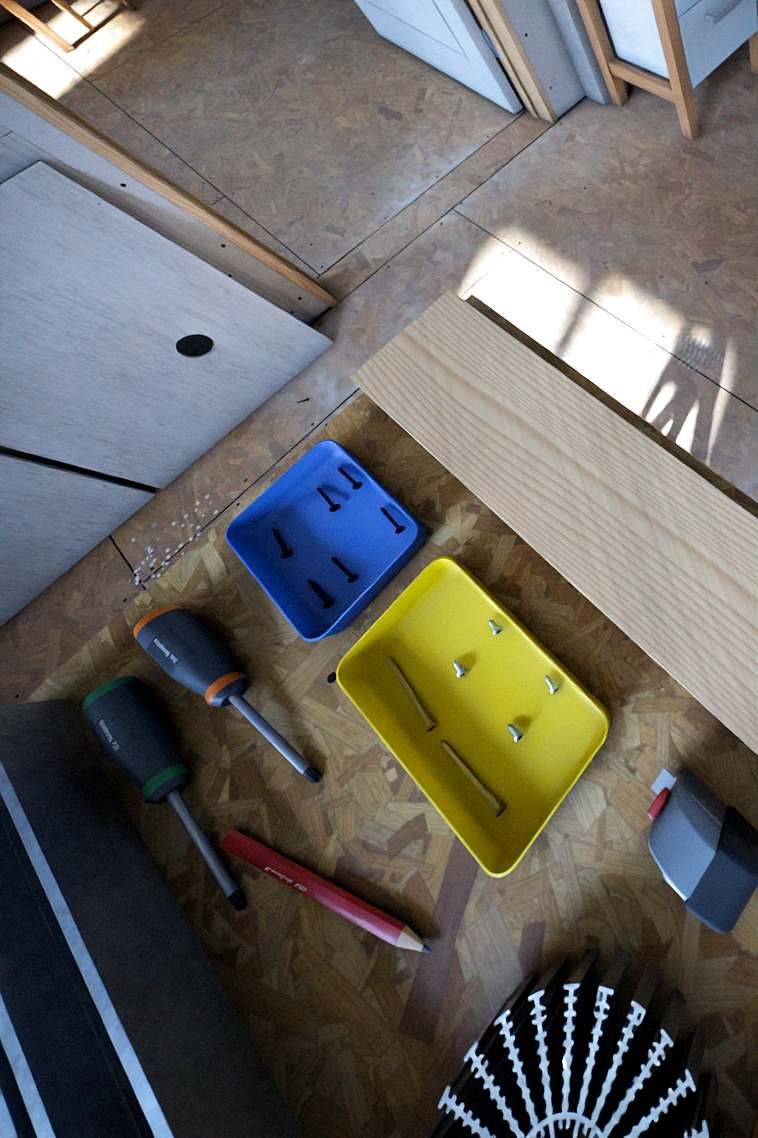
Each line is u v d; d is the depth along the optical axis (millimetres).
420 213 1736
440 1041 311
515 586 422
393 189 1797
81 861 335
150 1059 284
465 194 1759
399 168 1842
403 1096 302
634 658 393
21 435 1129
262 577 419
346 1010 320
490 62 1743
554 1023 296
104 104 2153
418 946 326
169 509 1337
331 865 352
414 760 360
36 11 2543
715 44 1625
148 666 417
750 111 1833
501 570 429
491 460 424
